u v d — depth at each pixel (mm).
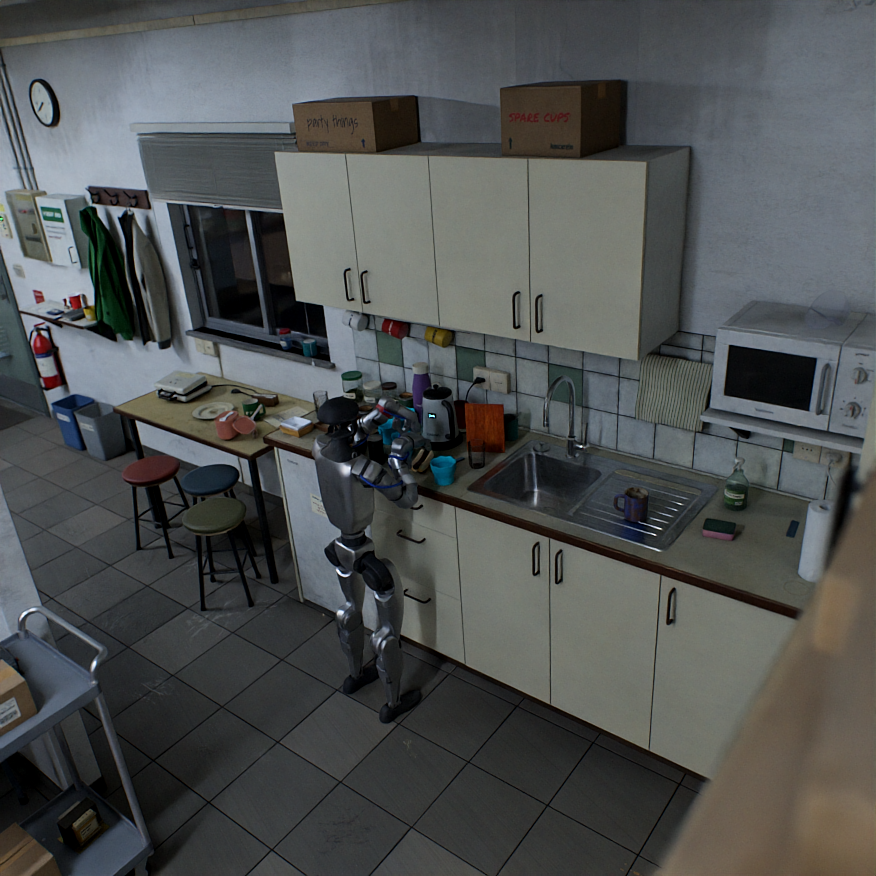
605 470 3050
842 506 981
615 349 2635
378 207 3014
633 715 2854
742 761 541
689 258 2703
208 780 3031
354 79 3259
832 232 2407
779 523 2658
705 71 2448
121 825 2697
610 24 2565
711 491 2860
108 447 5500
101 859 2587
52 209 4810
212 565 4113
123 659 3678
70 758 2778
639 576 2595
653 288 2572
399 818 2825
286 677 3497
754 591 2356
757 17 2309
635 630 2695
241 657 3633
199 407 4232
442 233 2880
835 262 2434
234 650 3679
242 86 3654
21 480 5353
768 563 2470
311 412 3736
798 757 541
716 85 2445
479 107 2963
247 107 3687
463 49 2912
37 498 5113
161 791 3001
